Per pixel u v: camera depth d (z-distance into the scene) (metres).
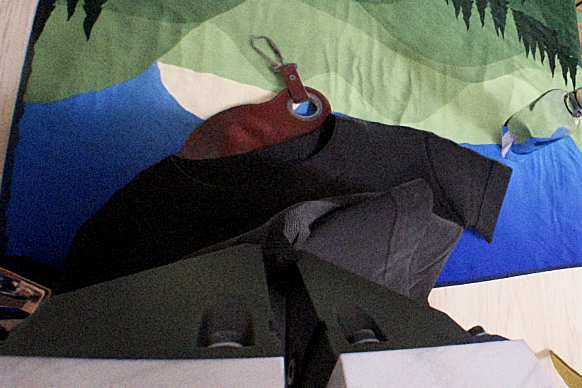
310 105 0.226
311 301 0.069
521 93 0.326
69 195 0.151
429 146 0.260
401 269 0.157
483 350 0.068
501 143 0.301
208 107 0.194
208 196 0.178
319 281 0.081
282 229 0.089
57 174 0.149
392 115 0.256
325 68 0.235
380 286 0.090
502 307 0.277
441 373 0.057
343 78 0.241
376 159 0.236
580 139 0.356
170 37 0.187
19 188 0.139
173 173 0.169
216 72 0.199
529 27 0.347
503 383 0.062
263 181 0.194
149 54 0.180
